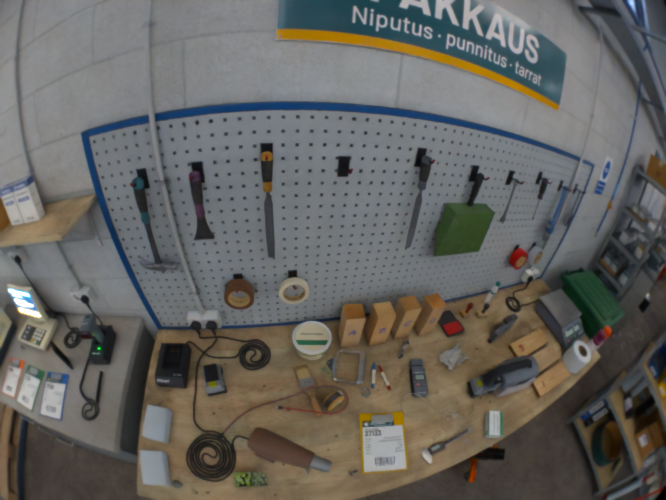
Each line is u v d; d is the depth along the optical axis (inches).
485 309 45.76
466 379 35.76
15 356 22.27
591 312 40.71
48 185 22.37
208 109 22.85
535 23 20.23
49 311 34.32
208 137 24.62
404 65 24.52
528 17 19.78
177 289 35.70
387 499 40.56
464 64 24.56
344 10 19.89
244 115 24.13
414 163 30.78
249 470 23.90
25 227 18.37
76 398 23.20
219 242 32.41
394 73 25.00
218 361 37.21
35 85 14.09
